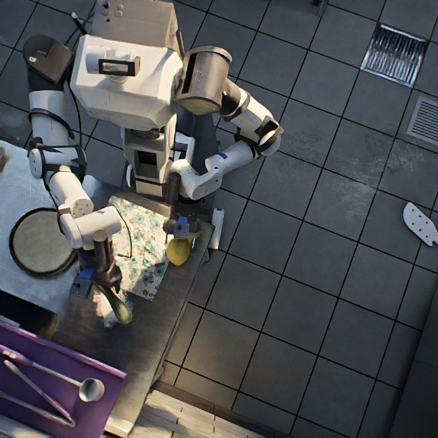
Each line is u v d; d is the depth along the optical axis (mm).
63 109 1325
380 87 2713
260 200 2599
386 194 2606
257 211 2589
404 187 2612
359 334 2477
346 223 2578
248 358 2456
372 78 2722
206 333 2477
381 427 2399
